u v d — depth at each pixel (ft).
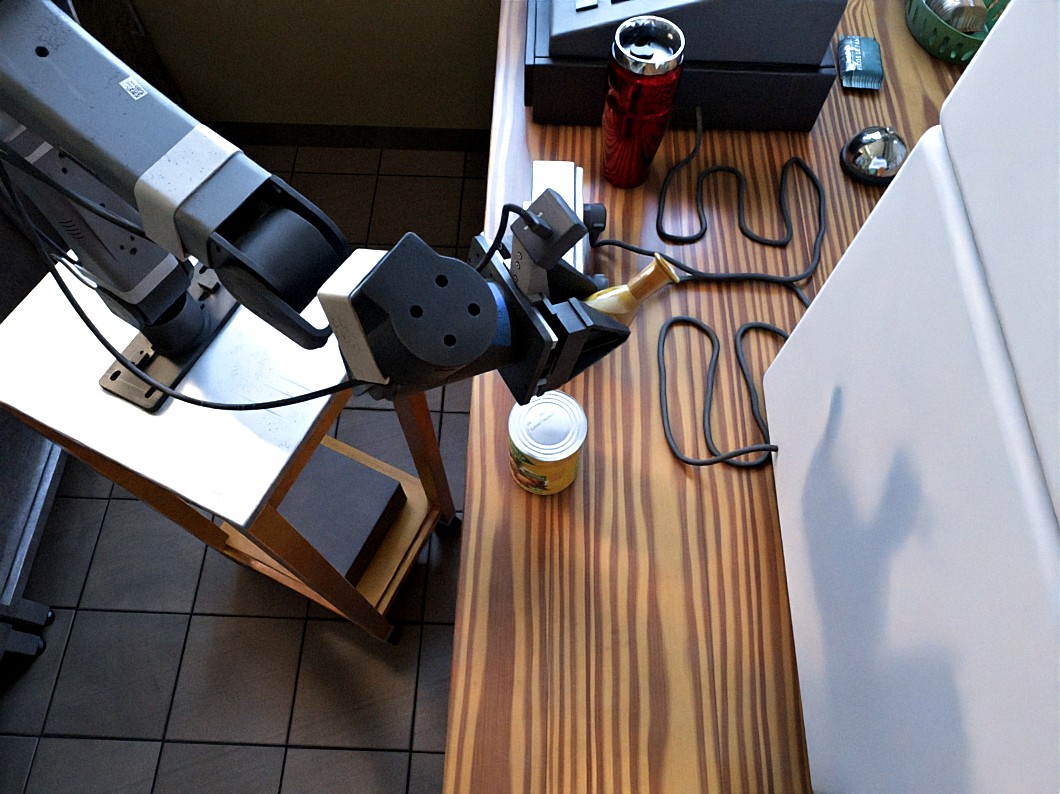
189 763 4.785
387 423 5.871
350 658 5.085
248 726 4.884
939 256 1.482
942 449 1.448
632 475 2.572
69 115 1.327
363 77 6.427
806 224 3.073
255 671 5.037
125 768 4.764
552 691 2.257
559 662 2.295
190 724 4.885
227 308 2.683
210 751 4.817
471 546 2.455
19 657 5.060
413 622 5.202
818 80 3.033
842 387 1.923
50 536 5.439
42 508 4.899
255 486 2.417
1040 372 1.175
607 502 2.527
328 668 5.055
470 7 5.781
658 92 2.638
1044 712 1.136
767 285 2.934
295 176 7.006
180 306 2.472
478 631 2.334
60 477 5.080
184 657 5.072
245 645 5.112
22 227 4.634
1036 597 1.165
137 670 5.031
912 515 1.551
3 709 4.912
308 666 5.059
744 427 2.658
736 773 2.162
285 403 1.508
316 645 5.121
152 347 2.589
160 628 5.155
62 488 5.602
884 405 1.692
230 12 5.887
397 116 6.816
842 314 1.939
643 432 2.645
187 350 2.587
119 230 2.005
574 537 2.472
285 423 2.518
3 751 4.799
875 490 1.721
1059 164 1.147
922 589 1.501
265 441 2.488
